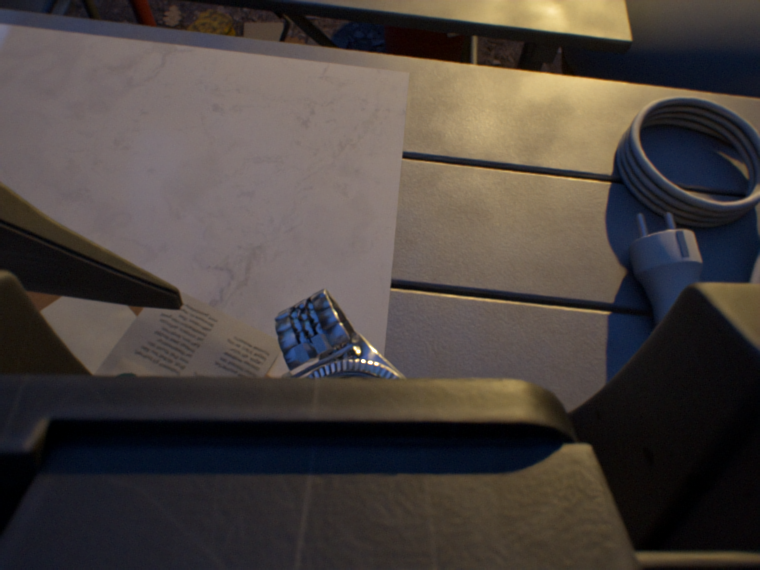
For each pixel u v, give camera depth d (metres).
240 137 0.348
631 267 0.327
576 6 0.467
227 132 0.349
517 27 0.449
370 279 0.308
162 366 0.272
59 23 0.386
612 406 0.052
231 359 0.277
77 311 0.283
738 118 0.358
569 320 0.308
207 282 0.300
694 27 0.691
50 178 0.324
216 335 0.283
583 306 0.317
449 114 0.373
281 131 0.353
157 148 0.340
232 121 0.354
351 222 0.325
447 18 0.448
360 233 0.322
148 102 0.356
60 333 0.277
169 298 0.147
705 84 0.703
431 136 0.363
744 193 0.361
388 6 0.450
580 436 0.059
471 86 0.386
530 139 0.368
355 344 0.140
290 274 0.306
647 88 0.398
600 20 0.461
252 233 0.317
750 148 0.358
